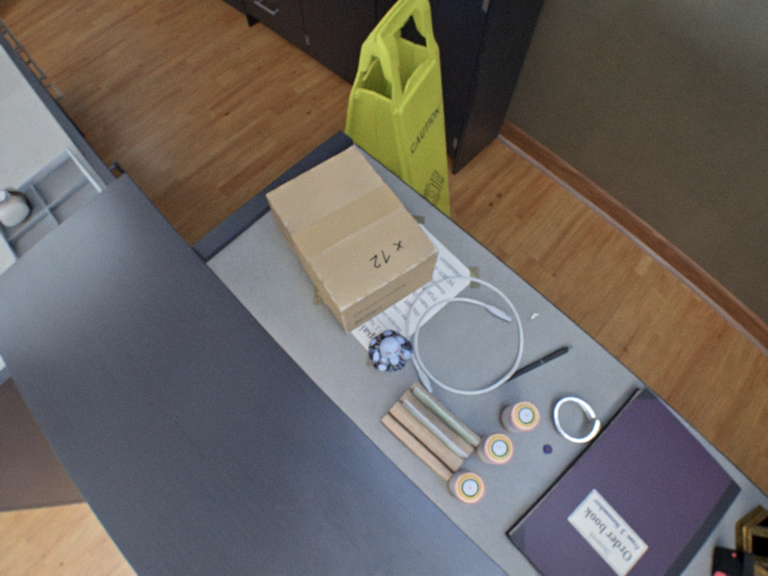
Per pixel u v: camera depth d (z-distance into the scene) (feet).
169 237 1.517
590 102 4.655
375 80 3.432
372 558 1.133
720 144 3.800
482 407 1.989
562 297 5.201
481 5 3.596
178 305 1.417
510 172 5.909
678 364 4.866
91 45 7.086
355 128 3.399
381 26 2.559
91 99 6.533
